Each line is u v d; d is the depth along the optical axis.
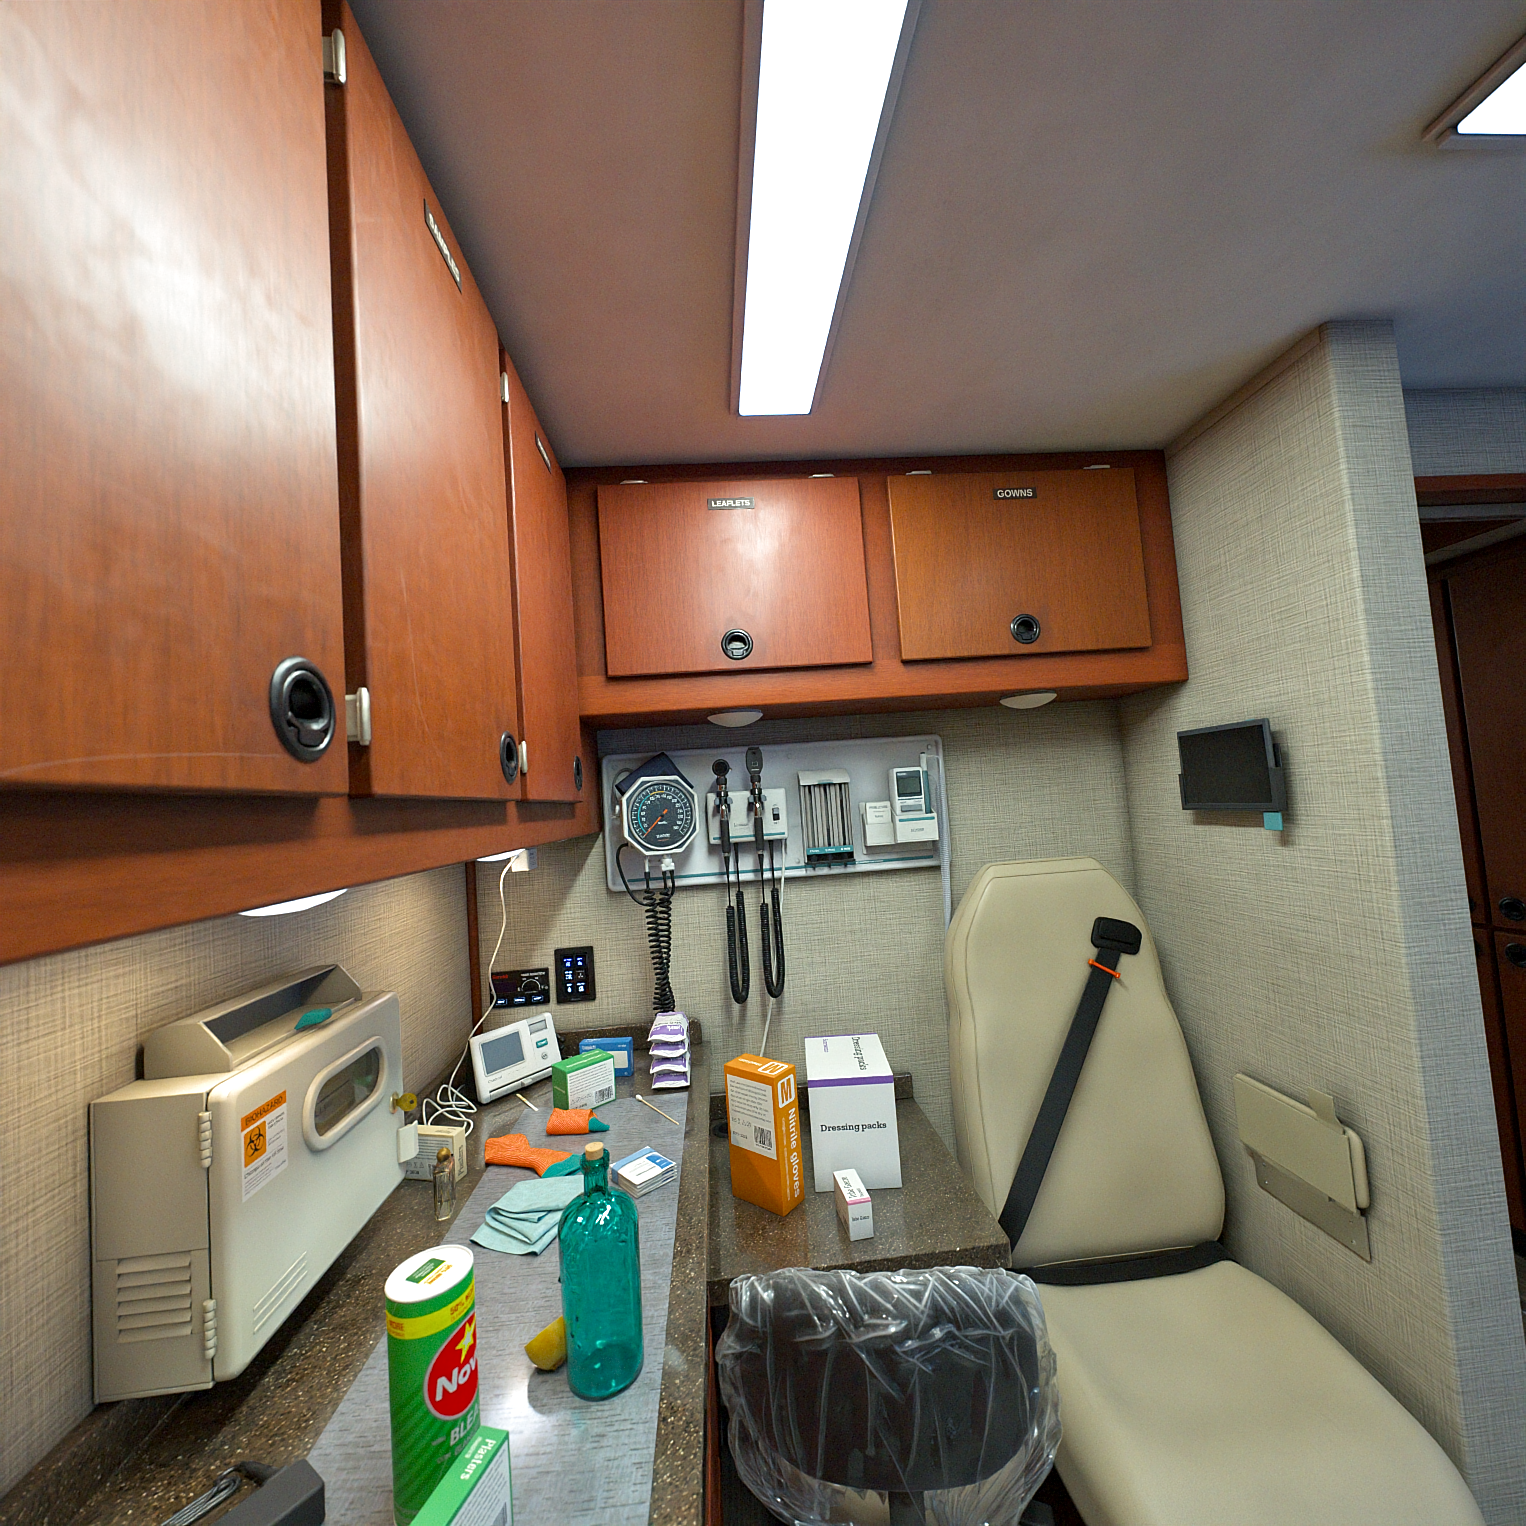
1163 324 1.059
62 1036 0.583
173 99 0.337
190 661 0.324
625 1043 1.389
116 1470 0.584
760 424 1.259
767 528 1.364
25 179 0.257
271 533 0.392
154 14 0.328
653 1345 0.683
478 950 1.534
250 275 0.388
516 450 0.954
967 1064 1.404
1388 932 1.042
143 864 0.313
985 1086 1.380
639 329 0.988
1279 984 1.254
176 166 0.336
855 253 0.863
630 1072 1.385
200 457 0.339
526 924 1.553
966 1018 1.432
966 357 1.106
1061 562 1.408
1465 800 1.915
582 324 0.970
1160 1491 0.908
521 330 0.973
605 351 1.030
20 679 0.243
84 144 0.284
